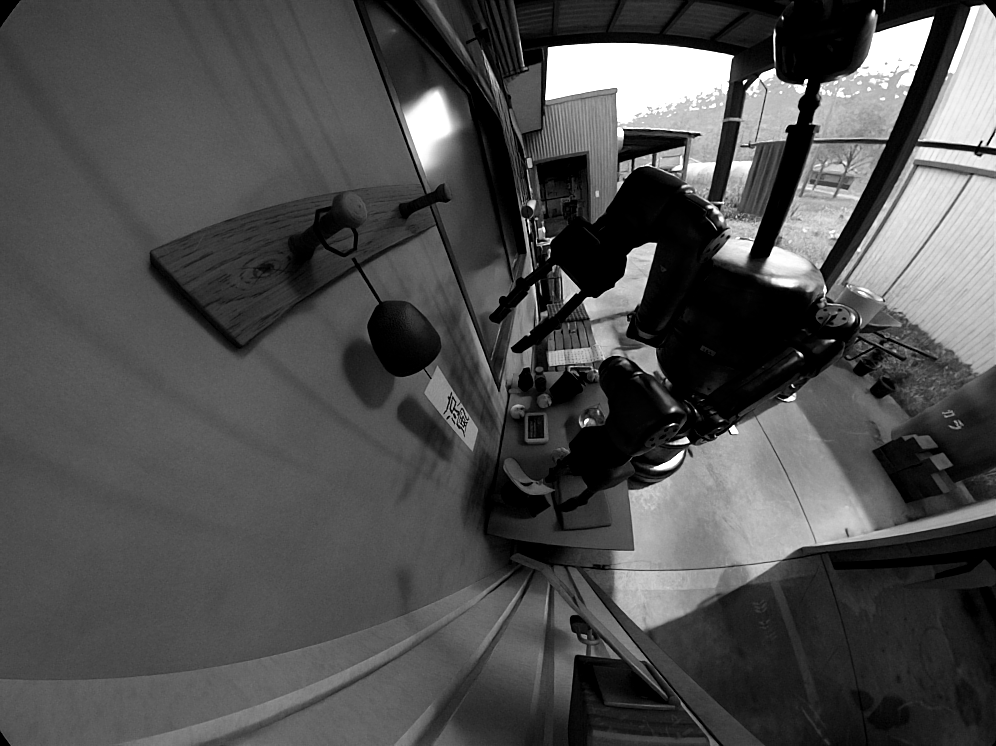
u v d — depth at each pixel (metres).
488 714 0.077
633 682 0.064
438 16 0.215
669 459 0.938
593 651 0.168
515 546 0.897
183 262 0.052
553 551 1.006
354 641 0.121
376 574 0.179
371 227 0.177
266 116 0.070
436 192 0.196
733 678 0.337
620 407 0.233
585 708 0.052
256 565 0.082
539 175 7.955
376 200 0.177
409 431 0.265
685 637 0.536
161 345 0.052
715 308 0.386
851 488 0.522
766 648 0.351
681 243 0.166
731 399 0.328
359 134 0.150
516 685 0.111
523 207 0.824
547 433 0.631
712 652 0.447
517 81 1.165
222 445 0.080
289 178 0.102
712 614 0.553
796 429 0.895
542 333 0.287
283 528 0.107
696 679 0.399
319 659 0.084
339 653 0.099
